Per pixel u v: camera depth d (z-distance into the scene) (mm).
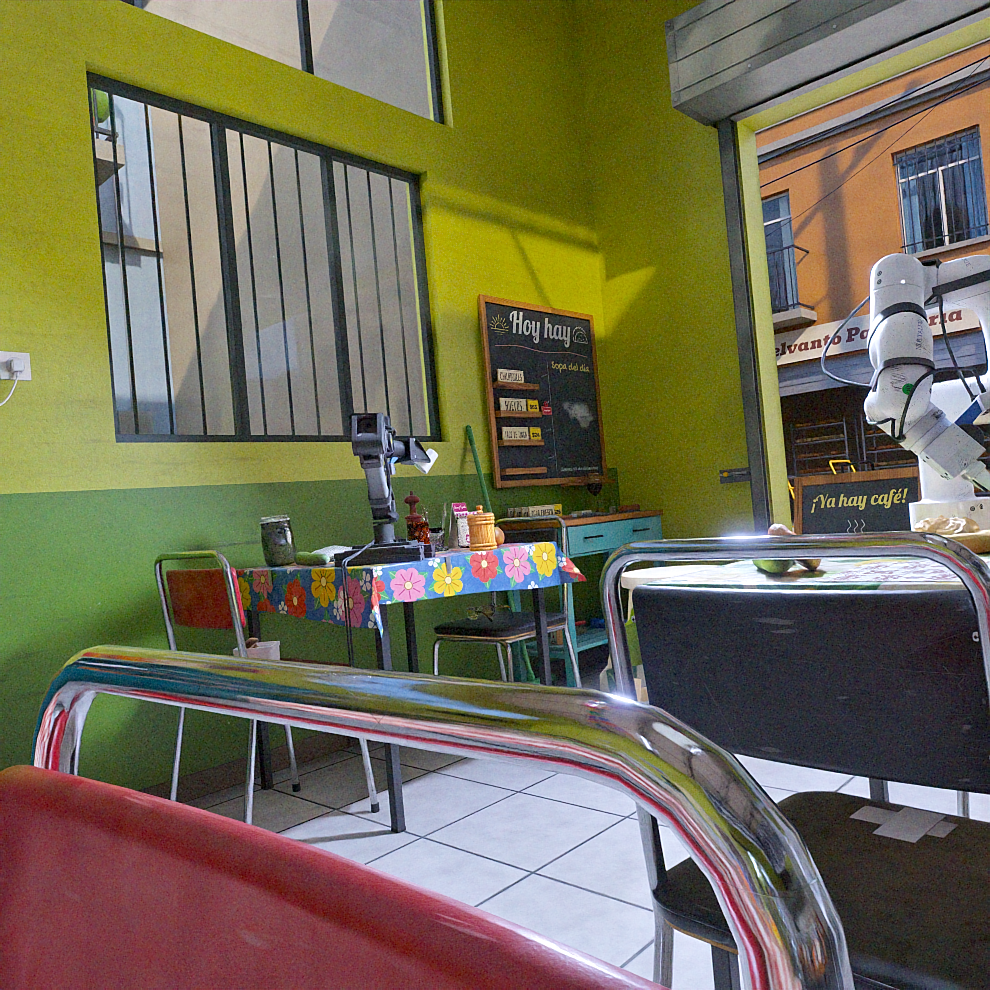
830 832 991
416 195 3775
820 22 3393
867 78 3769
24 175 2509
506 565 2633
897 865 893
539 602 2801
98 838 311
